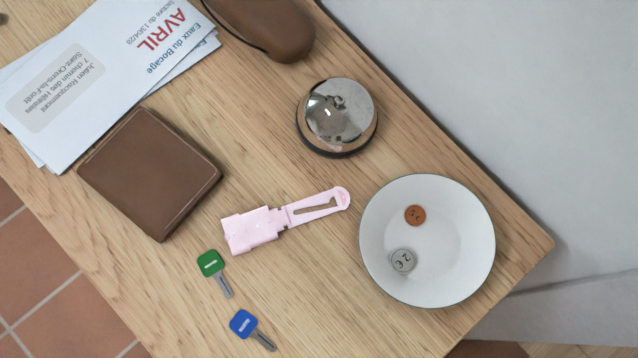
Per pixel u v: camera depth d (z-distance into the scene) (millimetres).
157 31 654
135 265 598
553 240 612
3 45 651
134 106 638
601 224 553
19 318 1359
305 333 585
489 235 583
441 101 631
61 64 642
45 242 1400
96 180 600
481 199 620
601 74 415
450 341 585
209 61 652
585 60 418
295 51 621
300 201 613
